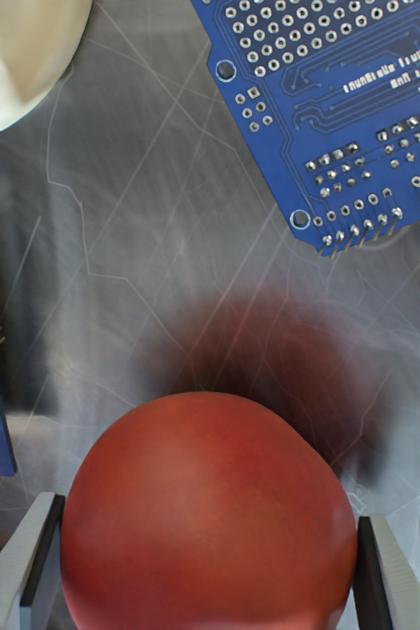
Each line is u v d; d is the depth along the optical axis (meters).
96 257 0.185
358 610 0.173
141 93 0.166
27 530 0.166
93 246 0.184
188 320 0.185
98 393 0.200
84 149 0.175
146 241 0.180
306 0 0.141
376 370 0.178
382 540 0.170
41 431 0.210
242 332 0.183
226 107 0.163
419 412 0.180
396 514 0.192
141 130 0.170
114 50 0.164
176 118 0.167
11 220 0.186
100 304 0.190
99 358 0.196
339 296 0.174
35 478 0.217
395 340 0.174
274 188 0.156
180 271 0.181
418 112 0.144
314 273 0.173
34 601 0.153
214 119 0.165
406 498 0.190
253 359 0.185
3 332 0.200
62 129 0.174
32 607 0.152
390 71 0.142
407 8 0.137
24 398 0.207
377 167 0.150
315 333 0.179
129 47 0.163
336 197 0.154
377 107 0.145
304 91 0.147
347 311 0.175
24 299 0.194
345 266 0.170
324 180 0.153
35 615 0.155
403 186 0.150
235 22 0.145
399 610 0.150
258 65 0.148
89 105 0.170
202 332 0.186
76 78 0.169
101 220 0.181
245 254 0.175
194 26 0.158
